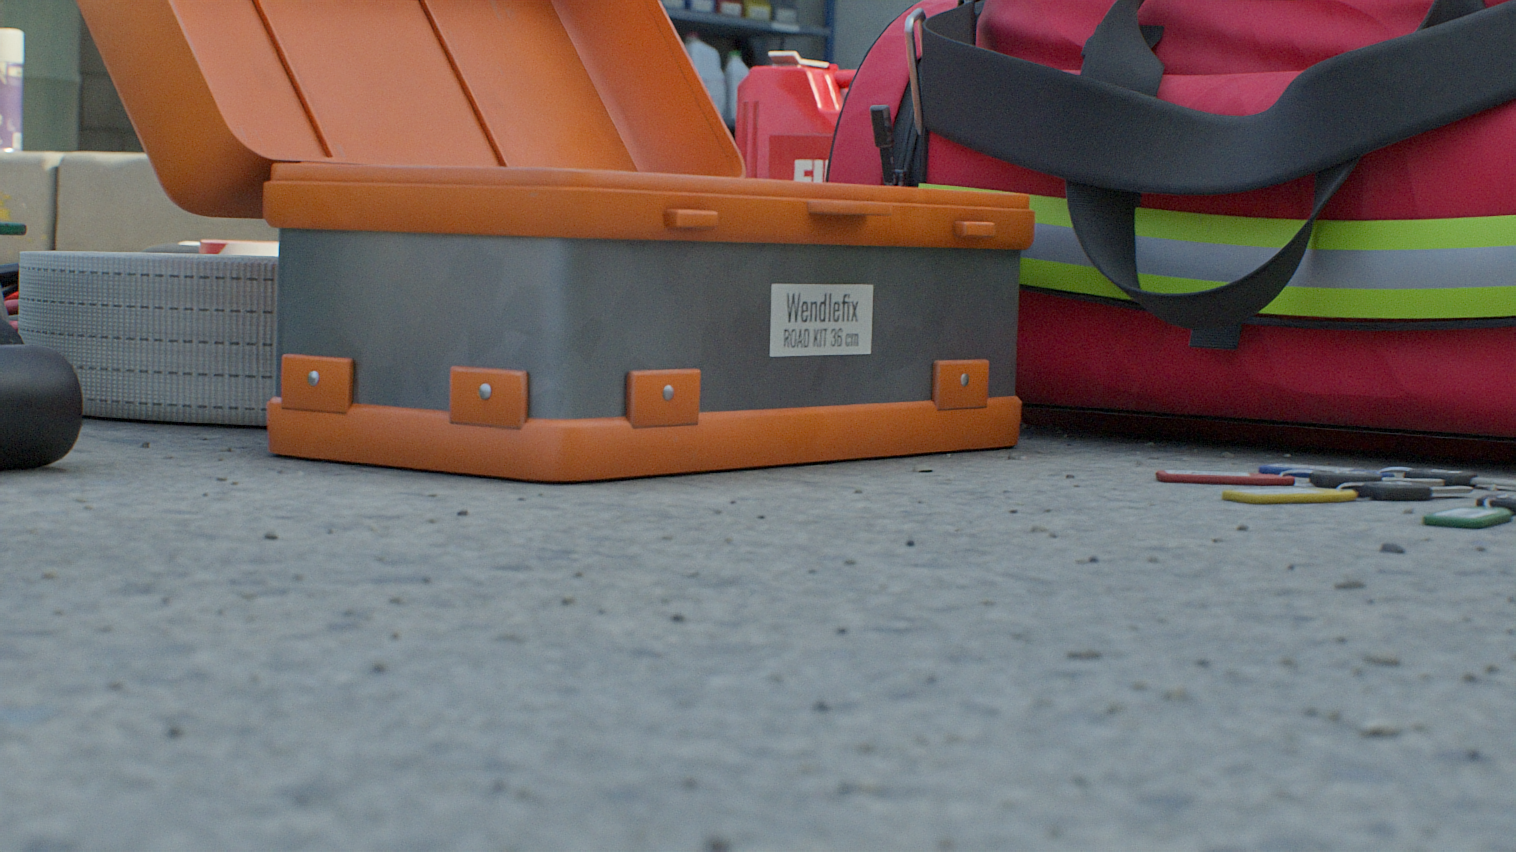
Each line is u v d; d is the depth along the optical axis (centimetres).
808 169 285.5
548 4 150.8
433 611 72.1
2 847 43.9
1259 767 54.0
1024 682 63.5
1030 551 90.4
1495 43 127.0
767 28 1026.8
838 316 122.2
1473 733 58.6
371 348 113.3
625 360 110.7
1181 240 134.7
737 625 71.3
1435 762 55.1
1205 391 137.0
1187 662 67.3
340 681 60.7
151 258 134.6
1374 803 50.8
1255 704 61.5
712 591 77.8
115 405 133.9
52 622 68.1
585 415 108.9
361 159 122.1
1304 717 60.0
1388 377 130.8
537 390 108.3
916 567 85.0
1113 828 48.0
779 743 55.0
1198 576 85.0
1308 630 73.7
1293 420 135.3
